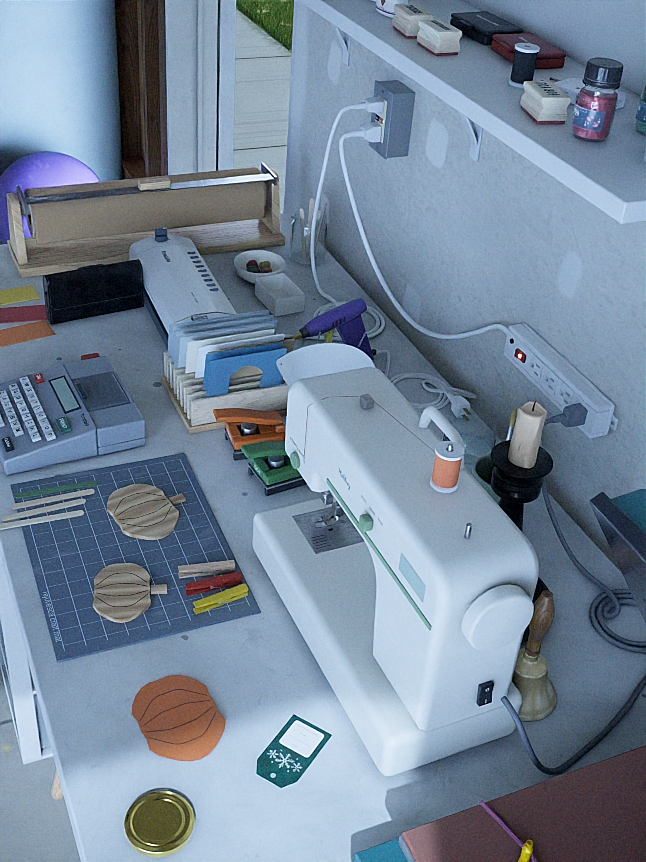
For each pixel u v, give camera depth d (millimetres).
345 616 1210
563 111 1137
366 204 2001
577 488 1525
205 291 1800
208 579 1322
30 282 1941
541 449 1227
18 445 1487
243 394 1595
